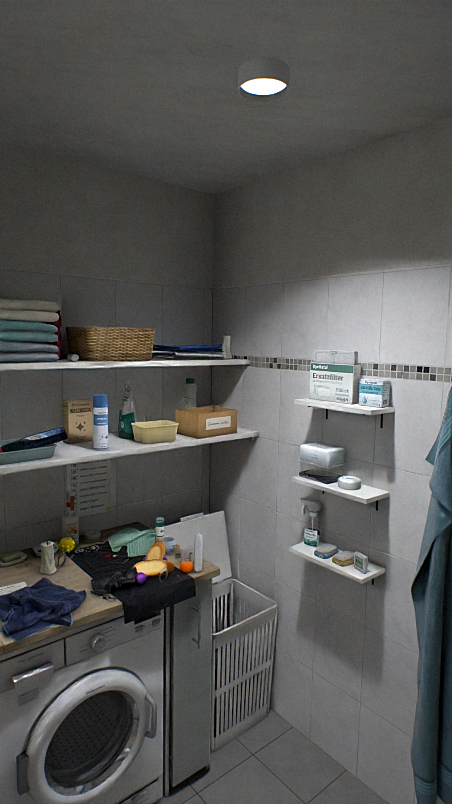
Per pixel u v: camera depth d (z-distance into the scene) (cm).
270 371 233.7
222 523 261.0
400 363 182.4
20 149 197.1
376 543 194.9
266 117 167.4
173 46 127.6
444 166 166.8
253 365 242.4
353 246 195.9
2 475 204.5
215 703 229.0
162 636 188.6
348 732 211.2
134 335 207.4
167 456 255.2
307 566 223.3
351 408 182.0
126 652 179.1
